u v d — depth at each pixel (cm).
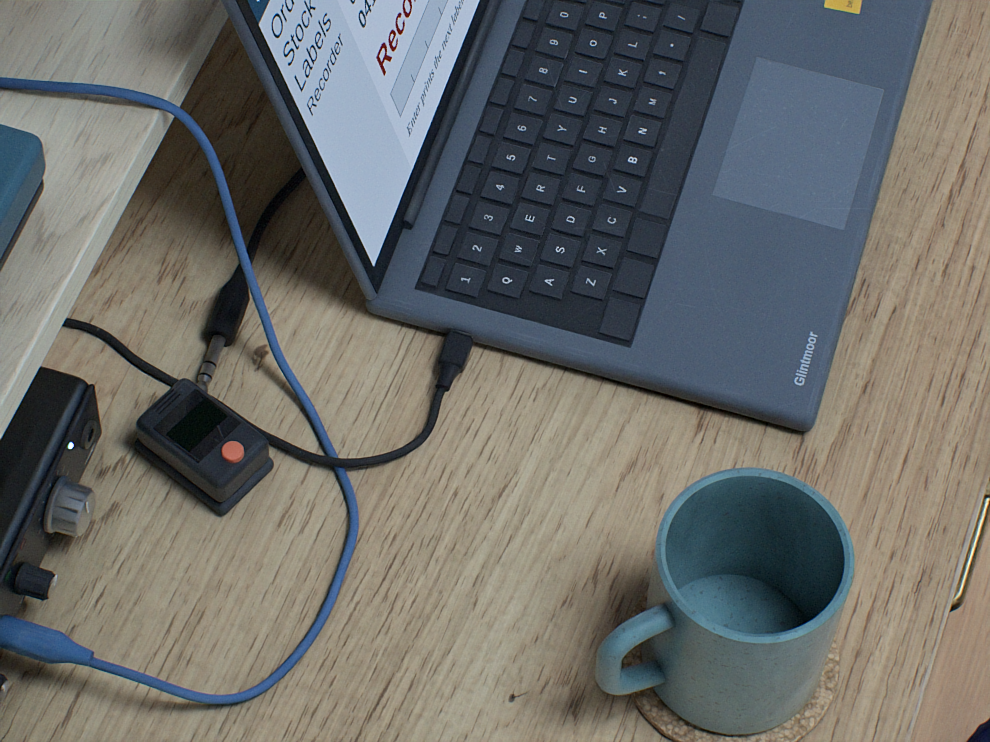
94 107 120.2
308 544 125.3
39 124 119.5
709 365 129.7
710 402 129.3
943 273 134.9
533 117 137.2
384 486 127.1
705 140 136.9
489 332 130.3
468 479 127.5
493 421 129.3
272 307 132.2
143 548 124.8
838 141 137.2
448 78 136.4
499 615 123.7
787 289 132.2
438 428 128.9
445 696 121.5
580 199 134.4
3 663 121.4
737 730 119.7
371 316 132.2
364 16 127.1
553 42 139.7
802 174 136.0
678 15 141.0
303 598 123.8
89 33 122.4
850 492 128.0
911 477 128.5
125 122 119.8
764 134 137.2
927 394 131.1
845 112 138.2
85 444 124.2
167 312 131.8
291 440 128.2
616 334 130.2
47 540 123.3
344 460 126.8
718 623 122.6
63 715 120.2
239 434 125.3
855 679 122.7
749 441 129.3
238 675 121.6
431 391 130.0
